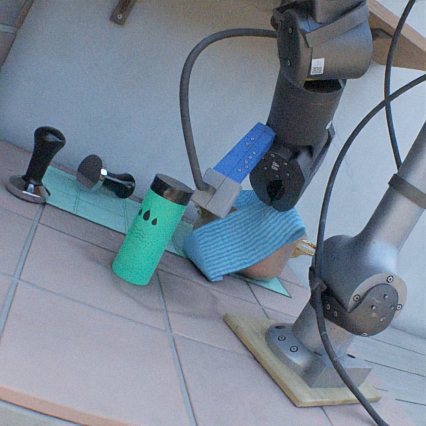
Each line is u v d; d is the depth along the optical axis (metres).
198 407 0.348
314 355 0.458
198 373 0.396
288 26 0.382
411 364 0.873
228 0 0.749
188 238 0.647
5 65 0.705
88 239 0.549
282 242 0.594
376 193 0.939
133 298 0.469
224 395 0.381
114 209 0.694
